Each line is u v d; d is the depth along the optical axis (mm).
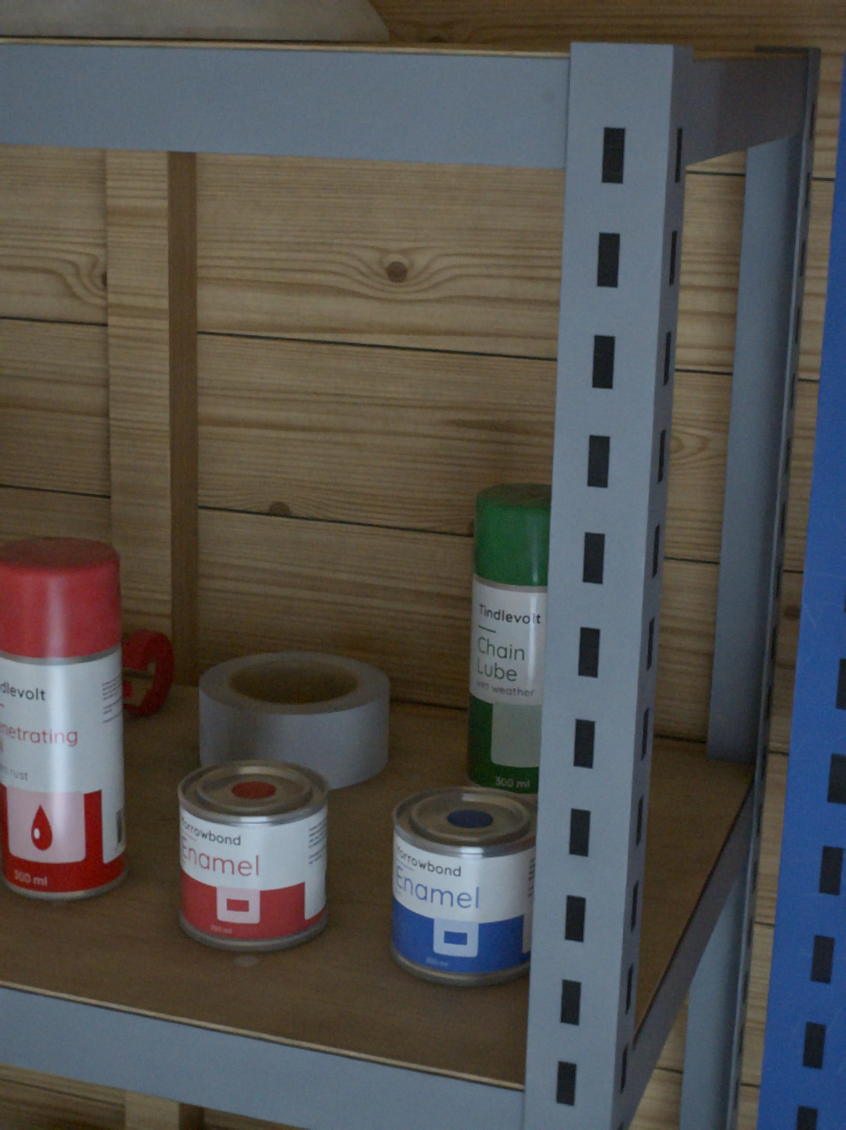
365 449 1261
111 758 963
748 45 1118
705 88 754
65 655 931
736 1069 1201
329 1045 835
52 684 934
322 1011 864
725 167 1140
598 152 693
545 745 758
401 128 717
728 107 808
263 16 862
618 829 757
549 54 695
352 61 716
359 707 1115
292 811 905
